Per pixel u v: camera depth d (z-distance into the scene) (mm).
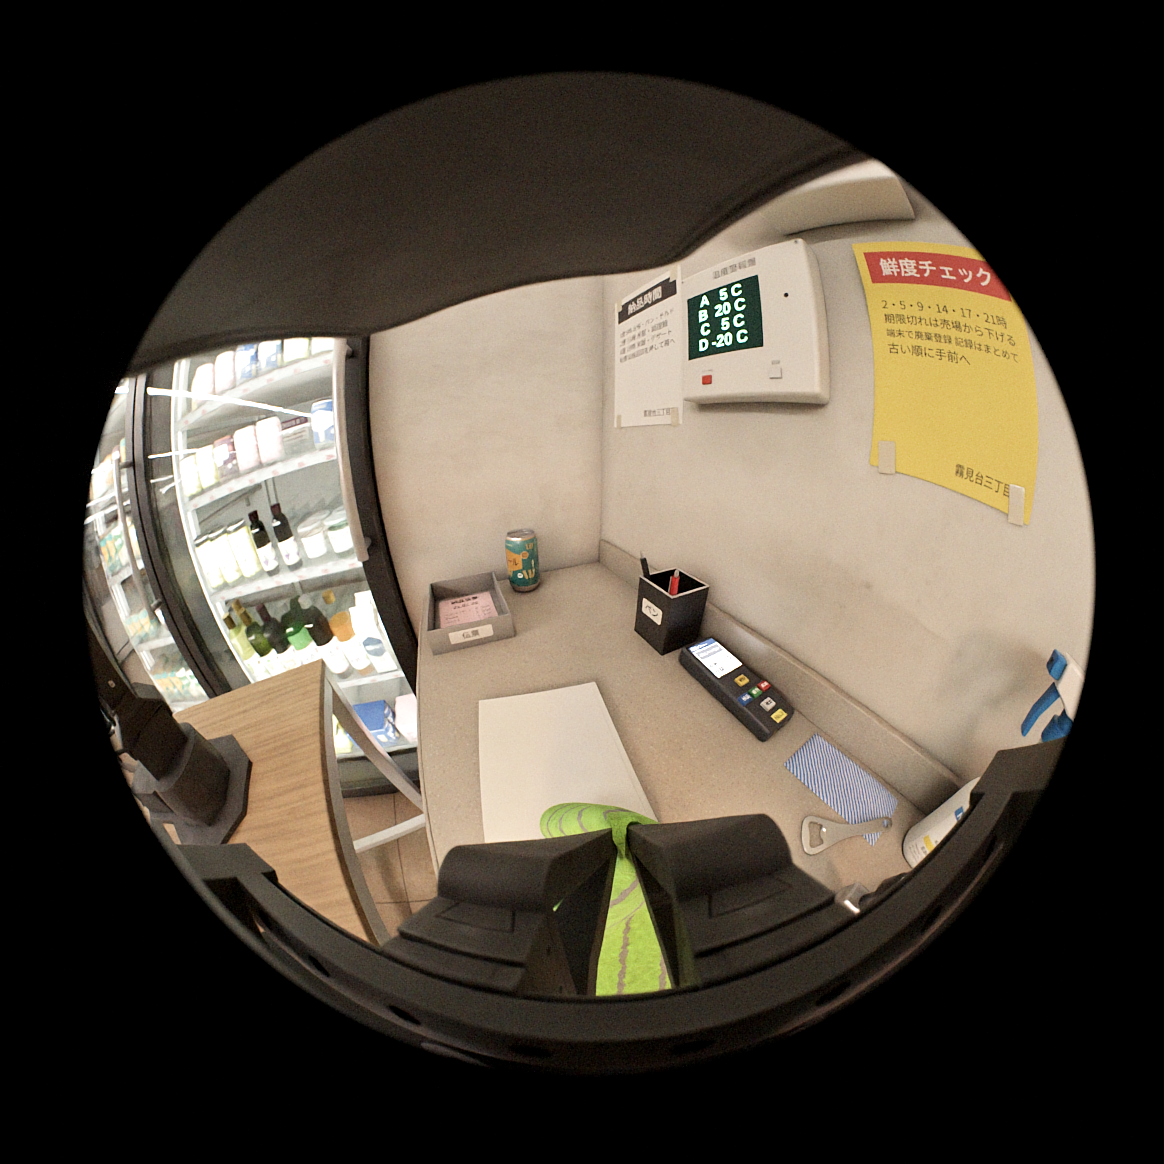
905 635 169
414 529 520
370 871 431
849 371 165
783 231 119
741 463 328
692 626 413
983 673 81
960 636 111
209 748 96
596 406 588
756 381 237
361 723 434
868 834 113
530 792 212
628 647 426
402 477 470
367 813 631
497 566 637
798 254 117
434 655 393
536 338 467
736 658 351
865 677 211
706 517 407
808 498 256
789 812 172
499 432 523
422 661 378
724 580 398
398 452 447
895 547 174
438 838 162
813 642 275
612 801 206
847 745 213
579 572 674
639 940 88
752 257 160
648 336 402
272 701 251
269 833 90
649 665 388
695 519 429
